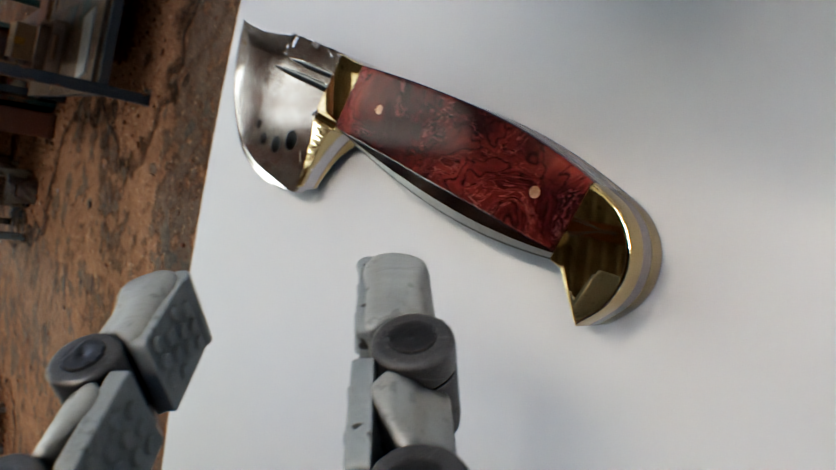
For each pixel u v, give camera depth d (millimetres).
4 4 6940
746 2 123
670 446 128
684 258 130
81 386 86
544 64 162
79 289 2888
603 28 149
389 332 90
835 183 109
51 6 3057
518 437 157
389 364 84
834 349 106
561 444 148
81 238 2934
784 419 111
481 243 172
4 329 4505
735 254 122
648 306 135
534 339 156
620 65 145
